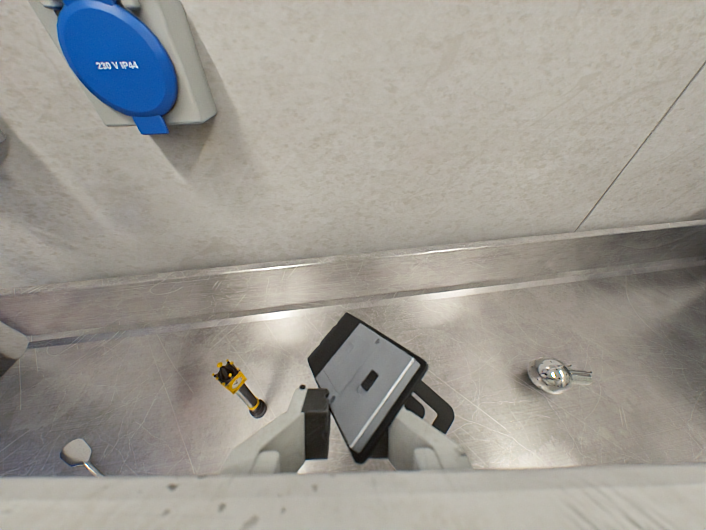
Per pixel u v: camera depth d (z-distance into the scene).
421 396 0.149
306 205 0.334
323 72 0.238
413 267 0.365
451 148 0.310
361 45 0.228
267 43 0.218
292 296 0.369
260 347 0.342
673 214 0.463
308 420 0.081
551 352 0.333
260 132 0.265
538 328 0.362
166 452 0.251
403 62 0.242
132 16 0.159
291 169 0.298
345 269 0.346
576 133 0.321
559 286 0.428
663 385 0.298
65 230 0.307
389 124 0.279
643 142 0.347
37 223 0.296
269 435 0.069
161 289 0.320
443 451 0.062
